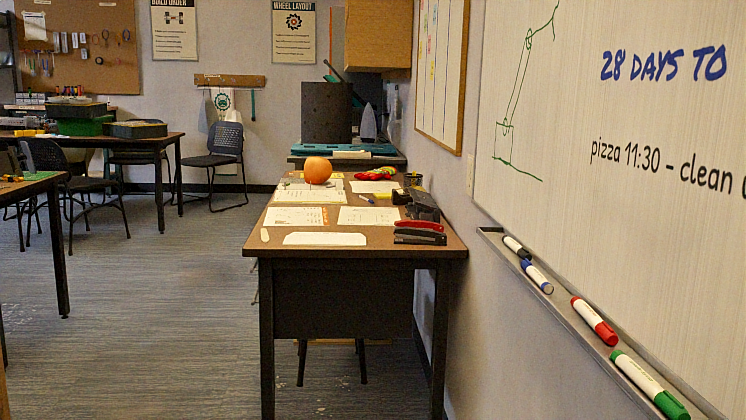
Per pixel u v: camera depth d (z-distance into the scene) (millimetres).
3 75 5721
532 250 1078
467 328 1657
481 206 1457
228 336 2718
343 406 2157
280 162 6085
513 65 1210
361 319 1753
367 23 2895
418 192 2090
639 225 702
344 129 3438
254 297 1882
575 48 896
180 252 4002
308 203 2193
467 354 1654
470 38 1660
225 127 5600
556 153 969
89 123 4352
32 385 2247
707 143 575
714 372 561
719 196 556
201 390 2242
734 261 535
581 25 875
